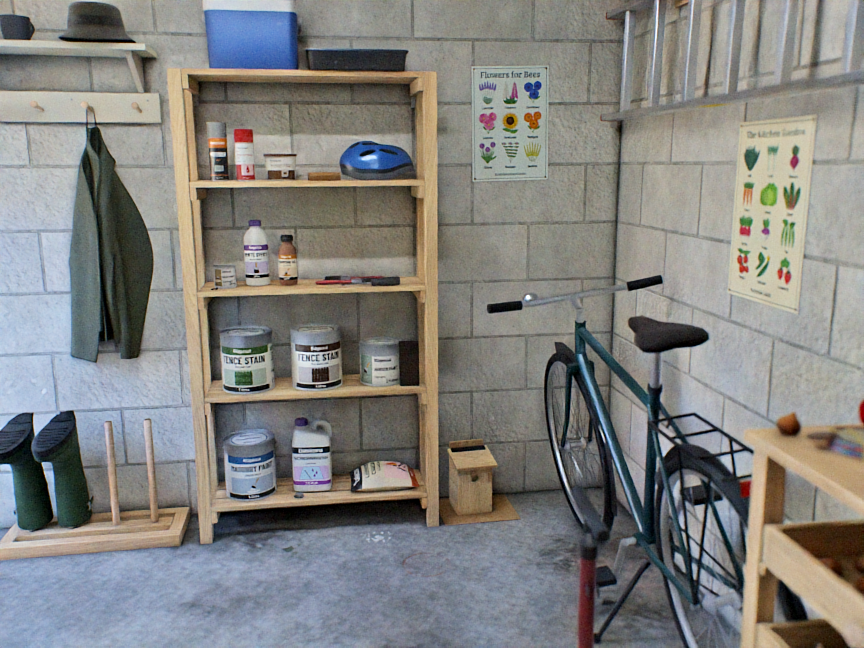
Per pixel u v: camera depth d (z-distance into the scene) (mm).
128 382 2992
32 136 2778
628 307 3050
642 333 1909
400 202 3001
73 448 2810
